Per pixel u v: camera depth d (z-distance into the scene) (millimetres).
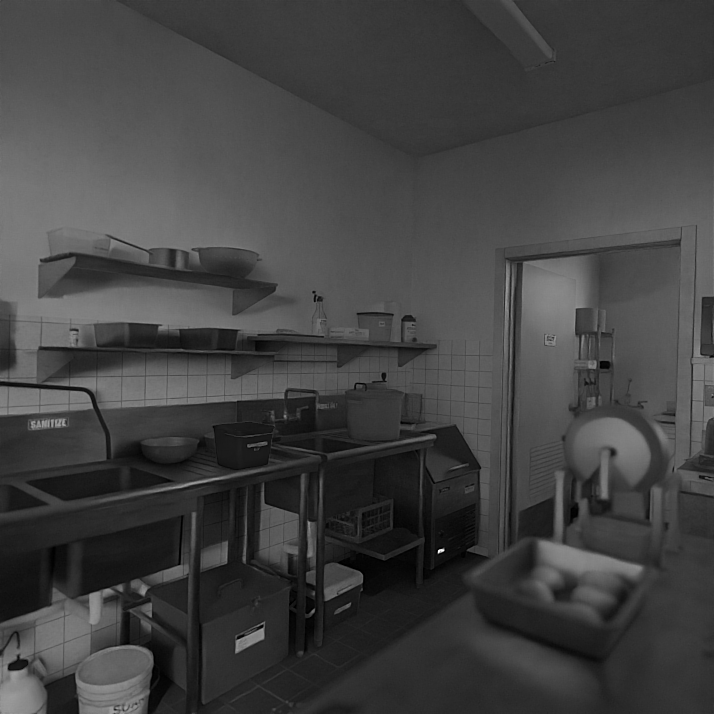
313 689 2192
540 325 3959
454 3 2307
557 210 3411
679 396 2950
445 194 3943
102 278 2323
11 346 2064
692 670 802
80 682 1828
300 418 3079
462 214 3850
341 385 3530
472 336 3789
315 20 2447
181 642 2035
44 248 2145
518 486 3744
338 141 3455
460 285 3855
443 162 3957
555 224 3418
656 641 882
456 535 3464
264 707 2074
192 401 2676
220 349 2417
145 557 1865
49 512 1548
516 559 1107
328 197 3395
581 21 2411
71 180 2217
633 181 3127
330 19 2437
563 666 803
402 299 4038
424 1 2299
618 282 5350
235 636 2166
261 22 2471
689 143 2948
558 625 850
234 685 2169
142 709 1909
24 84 2079
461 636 882
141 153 2445
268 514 3073
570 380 4422
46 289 2072
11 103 2047
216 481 1984
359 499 2756
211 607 2170
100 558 1744
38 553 1601
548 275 4046
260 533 3030
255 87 2934
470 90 3053
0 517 1459
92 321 2294
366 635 2622
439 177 3978
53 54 2156
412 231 4119
